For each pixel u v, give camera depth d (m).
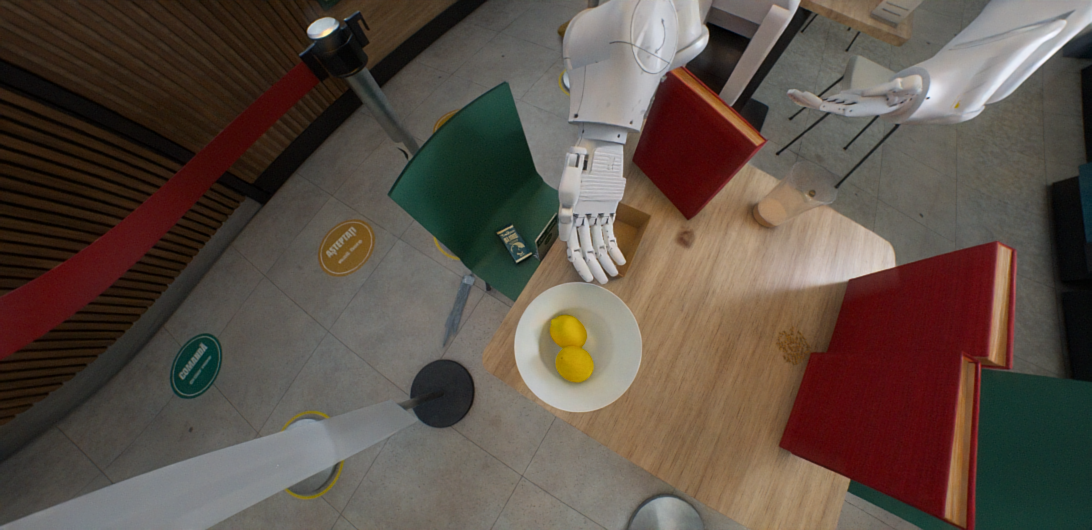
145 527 0.207
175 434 1.034
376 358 1.147
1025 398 0.405
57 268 0.321
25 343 0.333
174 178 0.369
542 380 0.371
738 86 0.536
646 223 0.468
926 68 0.295
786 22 0.398
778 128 1.539
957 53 0.284
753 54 0.468
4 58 0.692
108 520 0.202
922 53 1.847
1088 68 1.737
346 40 0.473
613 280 0.481
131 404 1.070
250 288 1.243
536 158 1.455
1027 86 1.724
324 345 1.162
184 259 1.156
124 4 0.753
